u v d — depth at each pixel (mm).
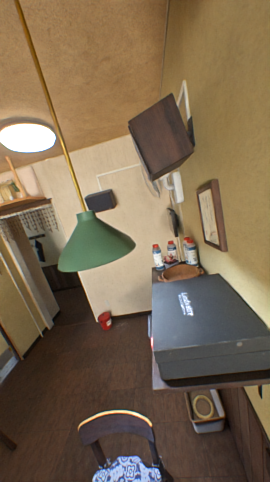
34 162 2208
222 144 517
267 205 371
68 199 2346
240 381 461
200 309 585
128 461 965
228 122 458
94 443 958
